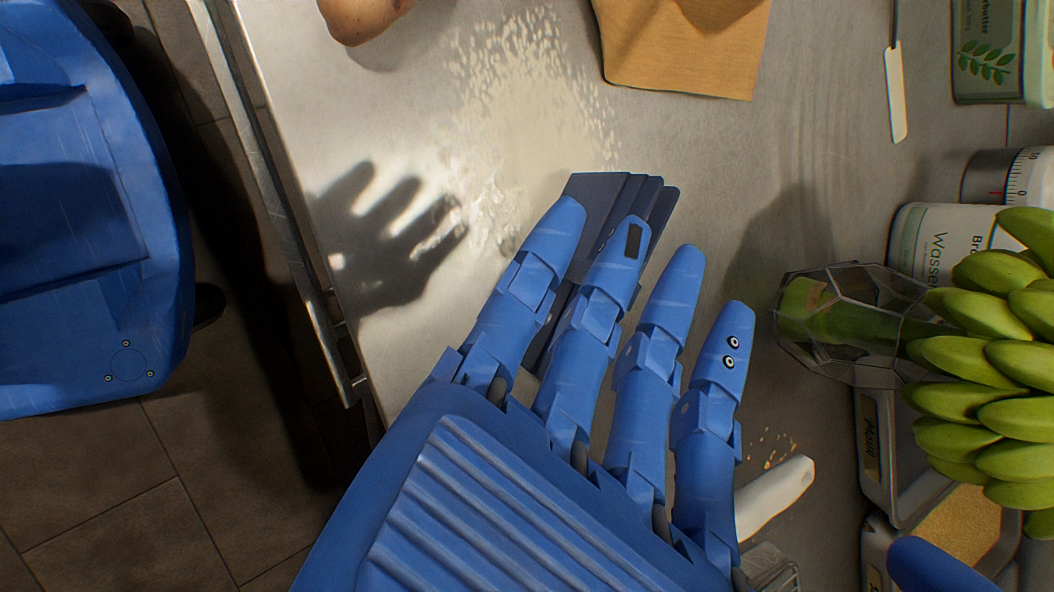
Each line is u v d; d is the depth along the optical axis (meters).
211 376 1.066
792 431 0.440
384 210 0.259
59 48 0.623
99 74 0.657
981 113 0.479
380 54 0.245
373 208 0.257
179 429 1.058
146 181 0.699
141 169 0.694
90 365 0.662
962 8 0.423
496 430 0.074
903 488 0.489
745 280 0.382
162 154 0.739
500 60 0.271
